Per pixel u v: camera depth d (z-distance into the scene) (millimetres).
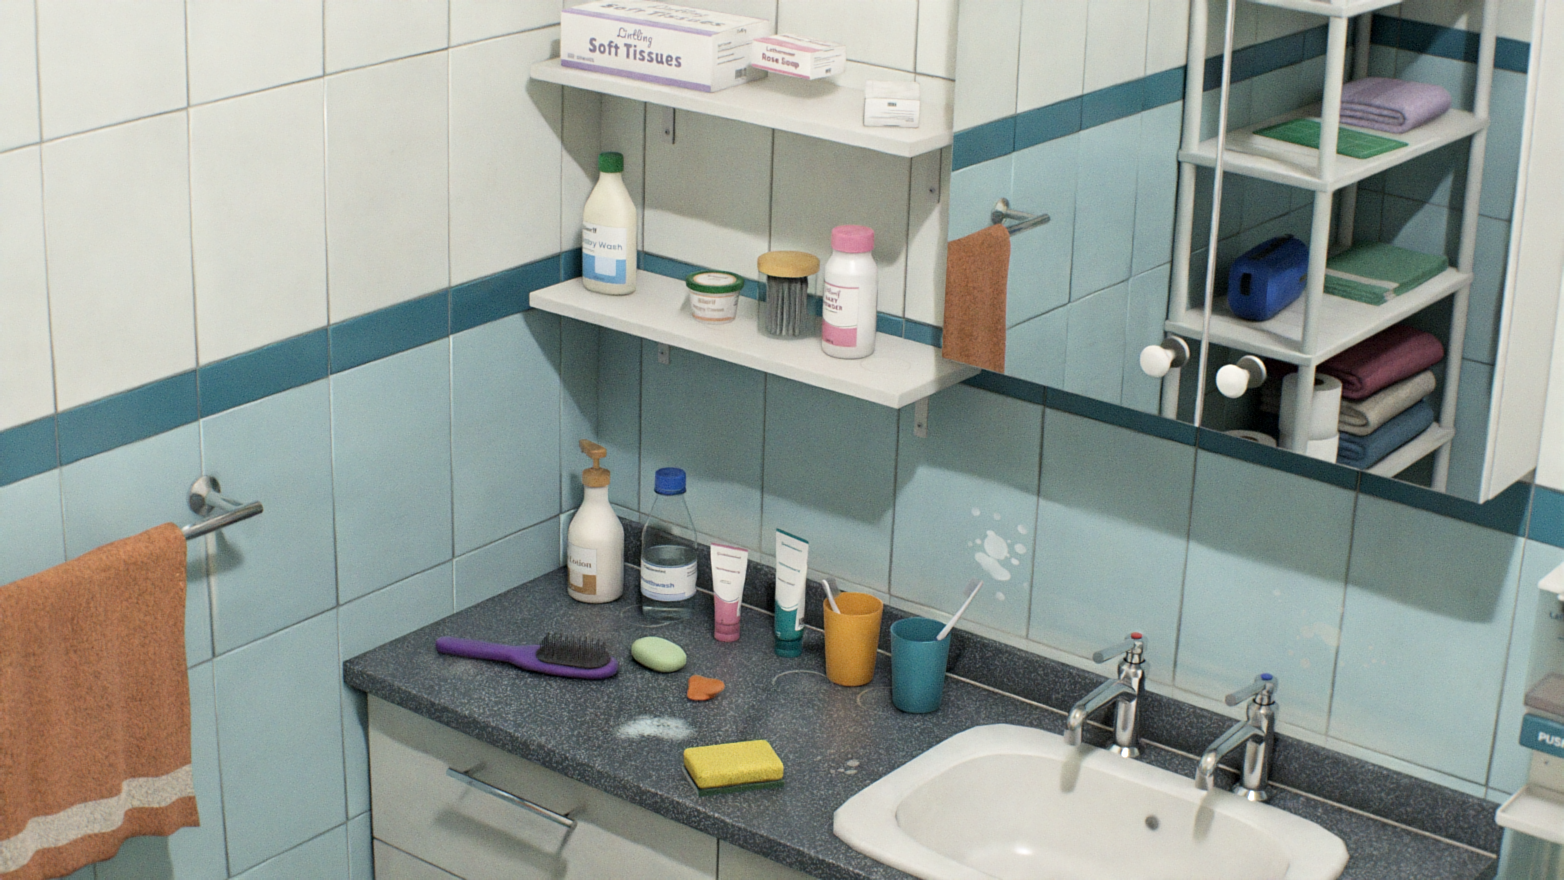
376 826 3344
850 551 3331
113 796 2853
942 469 3207
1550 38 2463
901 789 2957
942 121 2992
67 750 2806
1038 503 3135
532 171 3315
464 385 3312
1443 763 2877
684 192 3343
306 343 3073
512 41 3226
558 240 3388
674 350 3424
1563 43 2495
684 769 2999
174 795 2944
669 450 3476
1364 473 2847
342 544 3204
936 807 3008
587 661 3224
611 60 3157
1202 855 2955
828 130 2961
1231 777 3023
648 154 3363
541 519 3496
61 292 2759
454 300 3259
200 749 3089
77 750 2819
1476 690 2827
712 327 3207
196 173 2872
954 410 3172
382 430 3213
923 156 3101
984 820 3066
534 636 3337
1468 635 2817
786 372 3093
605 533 3404
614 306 3274
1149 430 3007
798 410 3322
